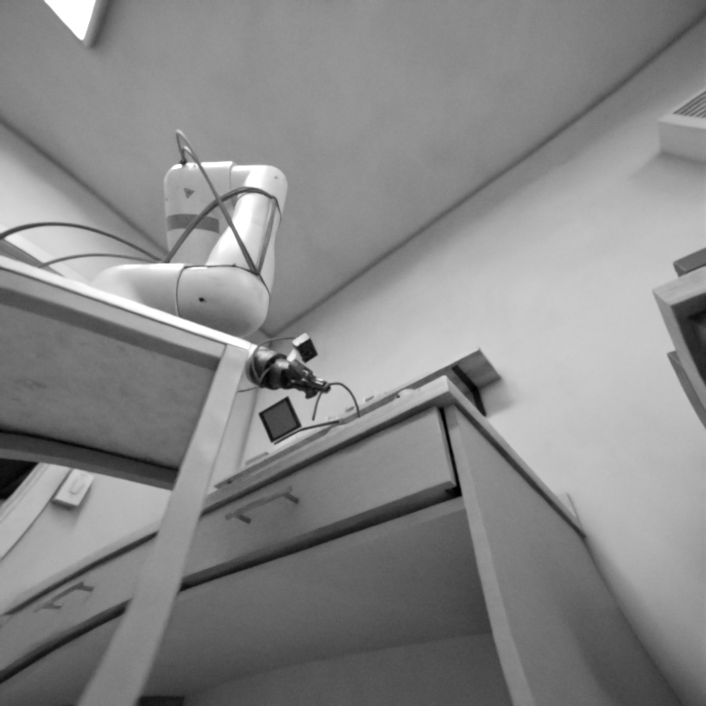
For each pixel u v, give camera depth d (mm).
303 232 2417
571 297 1367
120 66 1902
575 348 1240
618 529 901
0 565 1305
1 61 1965
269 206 842
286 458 772
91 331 447
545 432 1144
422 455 573
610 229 1432
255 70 1877
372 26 1770
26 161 2064
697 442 914
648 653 801
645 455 950
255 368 1003
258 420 2342
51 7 1793
